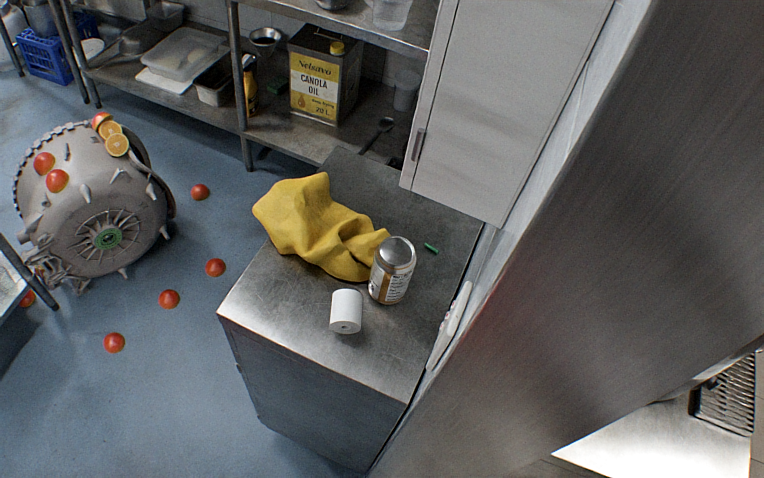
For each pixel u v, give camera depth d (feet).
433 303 2.807
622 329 0.965
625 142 0.652
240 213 6.580
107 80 6.661
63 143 4.699
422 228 3.104
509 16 1.115
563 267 0.901
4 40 6.977
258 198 6.764
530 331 1.107
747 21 0.453
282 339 2.562
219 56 7.157
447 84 1.342
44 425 4.600
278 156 7.260
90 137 4.864
